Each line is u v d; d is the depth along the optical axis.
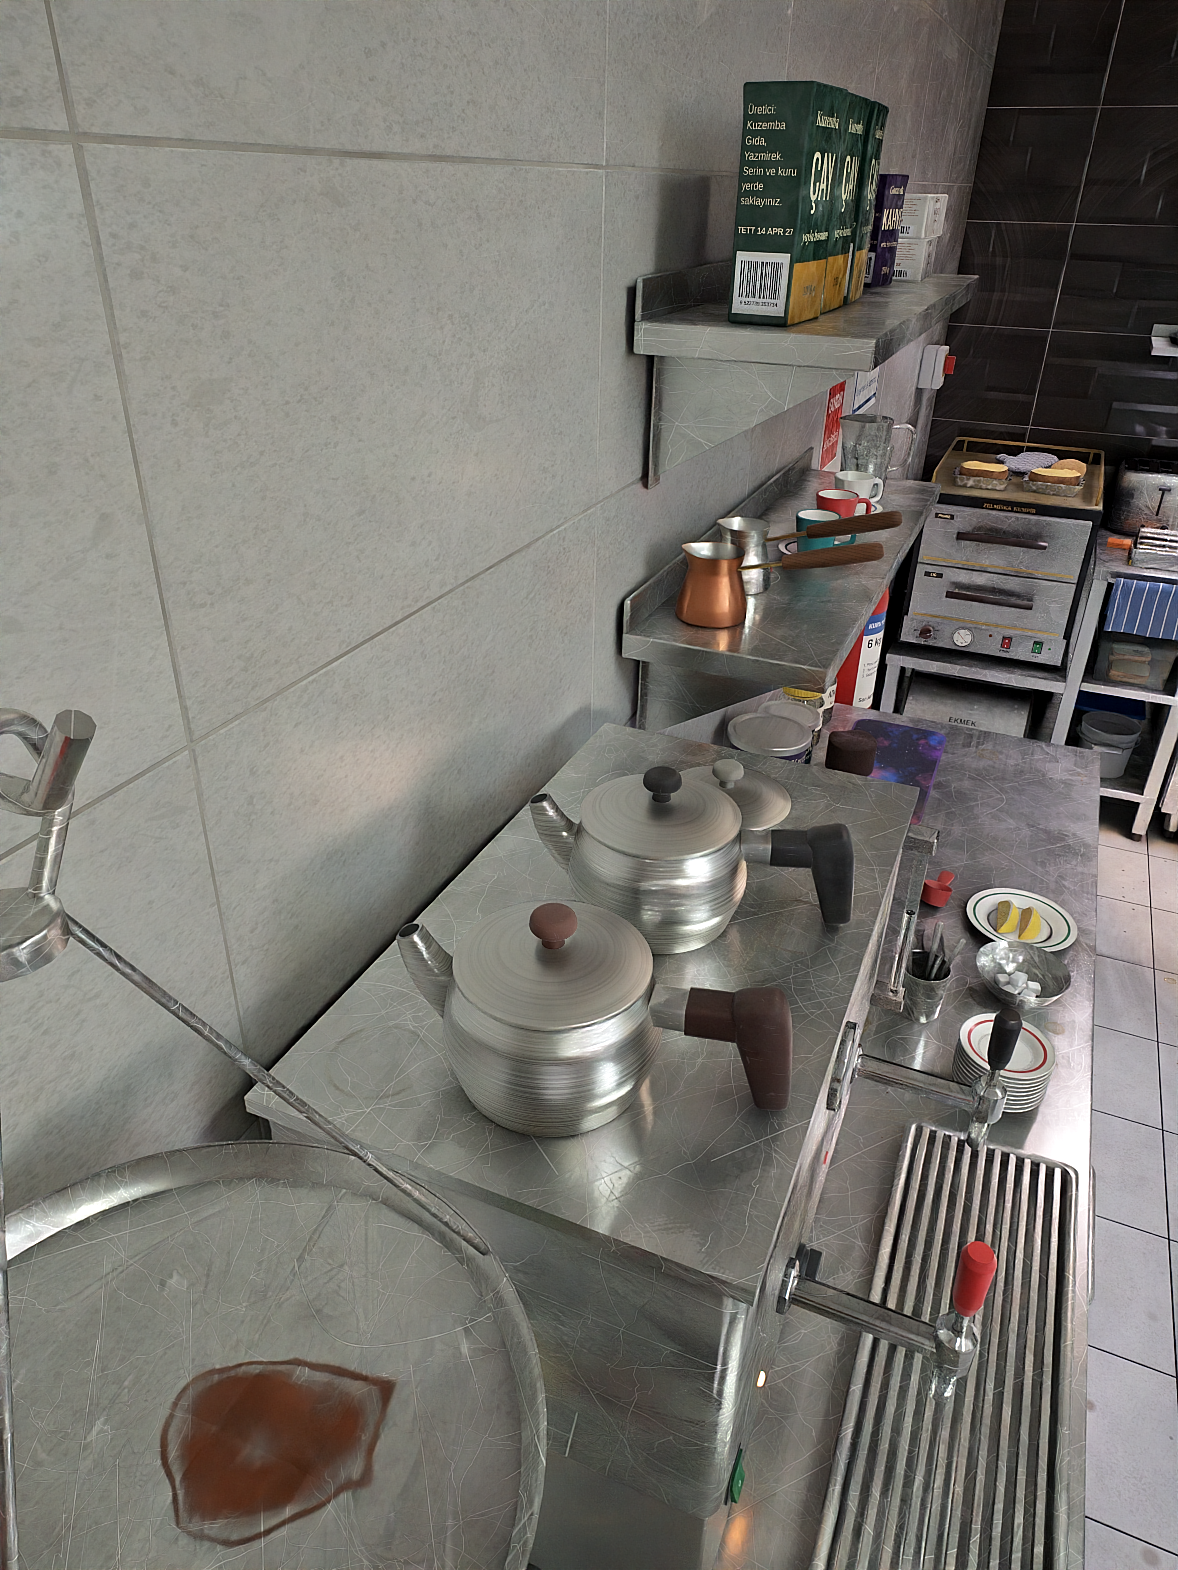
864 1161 1.147
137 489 0.543
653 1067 0.672
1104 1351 1.905
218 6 0.528
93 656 0.539
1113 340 3.411
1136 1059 2.543
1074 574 3.114
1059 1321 0.964
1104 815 3.536
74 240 0.481
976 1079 0.909
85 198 0.483
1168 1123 2.371
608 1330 0.609
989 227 3.407
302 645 0.695
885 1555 0.792
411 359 0.741
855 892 0.845
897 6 1.886
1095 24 3.094
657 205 1.084
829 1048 0.691
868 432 1.788
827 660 1.168
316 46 0.595
